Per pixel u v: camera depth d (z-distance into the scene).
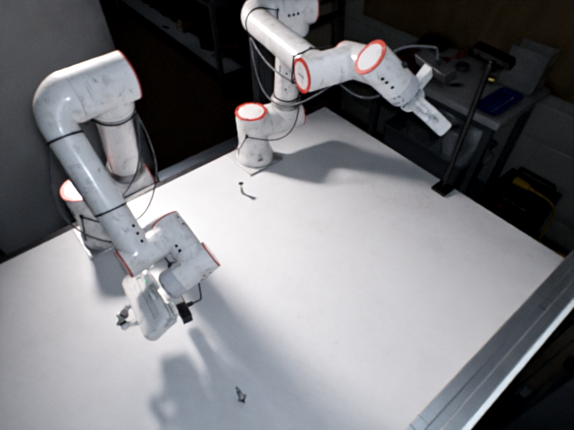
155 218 1.423
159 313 0.969
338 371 1.056
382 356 1.082
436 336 1.120
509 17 2.046
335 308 1.180
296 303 1.192
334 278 1.250
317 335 1.124
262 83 2.860
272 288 1.227
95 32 1.884
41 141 1.909
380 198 1.482
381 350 1.093
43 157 1.952
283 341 1.113
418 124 2.751
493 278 1.246
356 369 1.059
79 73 0.884
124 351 1.097
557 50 1.948
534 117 2.202
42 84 0.870
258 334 1.127
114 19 4.747
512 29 2.062
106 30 1.922
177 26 4.046
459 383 0.475
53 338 1.124
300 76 0.919
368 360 1.075
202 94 3.631
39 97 0.860
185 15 4.324
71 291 1.225
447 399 0.463
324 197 1.488
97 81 0.896
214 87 3.711
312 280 1.245
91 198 0.921
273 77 2.878
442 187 1.494
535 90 2.038
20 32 1.640
